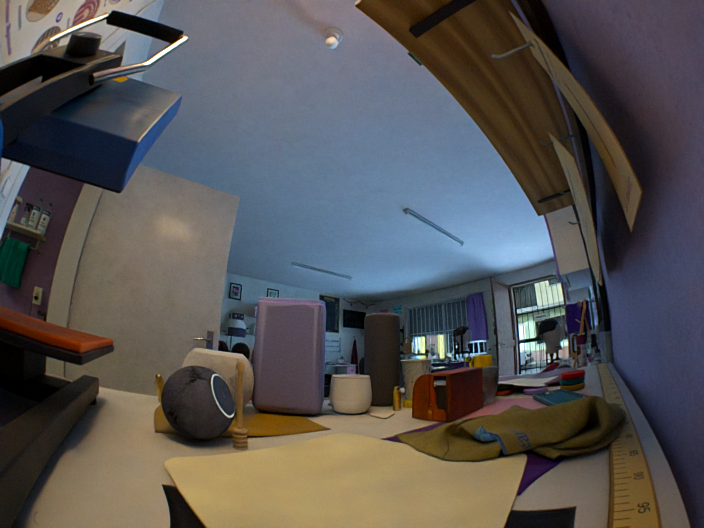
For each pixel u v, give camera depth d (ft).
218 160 6.174
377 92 4.470
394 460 0.786
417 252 12.296
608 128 0.433
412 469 0.695
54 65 0.355
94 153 0.518
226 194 5.889
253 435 0.990
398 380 1.976
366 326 2.139
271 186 7.446
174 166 6.158
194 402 0.788
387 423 1.369
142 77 3.358
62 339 0.421
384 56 3.697
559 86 0.754
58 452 0.289
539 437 0.629
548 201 2.727
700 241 0.229
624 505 0.175
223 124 5.034
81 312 3.172
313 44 3.463
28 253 3.058
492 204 8.088
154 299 4.296
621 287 1.359
